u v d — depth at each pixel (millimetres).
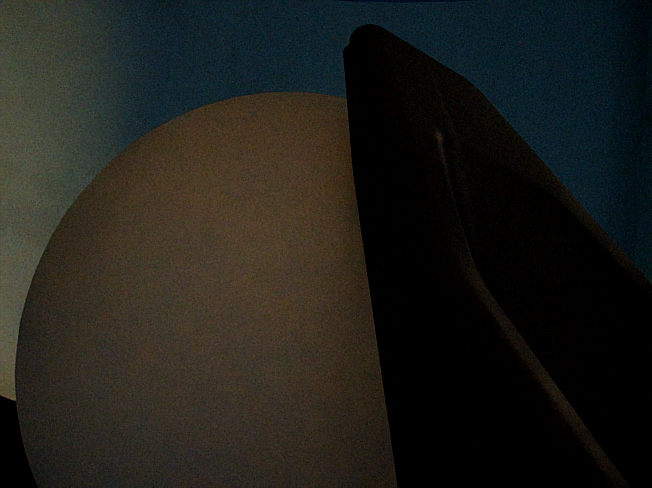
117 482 128
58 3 795
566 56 1614
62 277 132
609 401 116
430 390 103
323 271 121
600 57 1733
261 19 997
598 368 117
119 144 849
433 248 109
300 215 123
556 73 1583
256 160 126
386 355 109
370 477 124
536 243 122
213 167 127
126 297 125
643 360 123
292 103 133
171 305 123
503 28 1429
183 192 126
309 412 121
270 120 130
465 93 131
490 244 118
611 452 112
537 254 121
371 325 122
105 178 135
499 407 97
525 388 97
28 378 136
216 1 943
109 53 838
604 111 1754
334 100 135
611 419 114
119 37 847
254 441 122
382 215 115
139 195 129
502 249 118
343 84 1113
